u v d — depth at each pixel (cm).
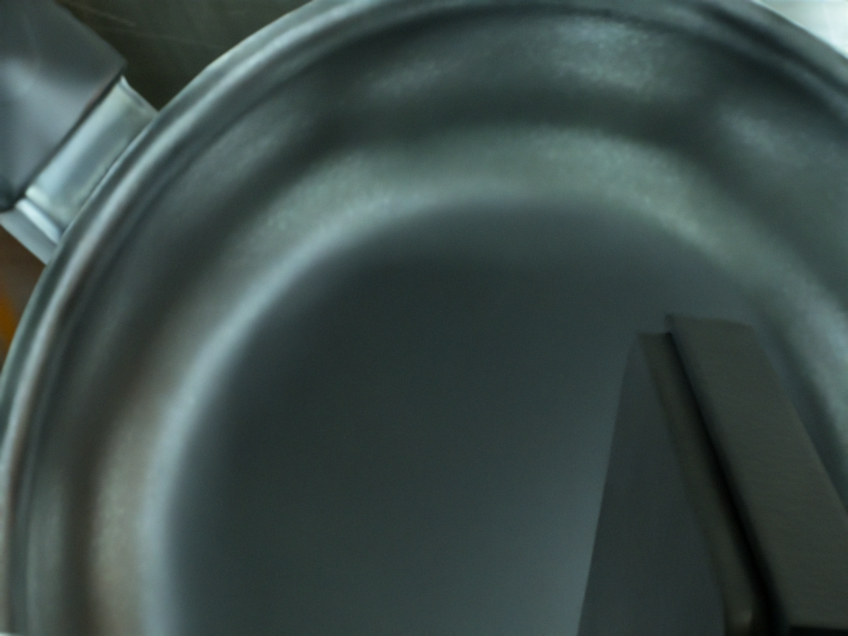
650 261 29.4
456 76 26.9
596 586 10.1
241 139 24.6
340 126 26.3
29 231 23.2
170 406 25.5
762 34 26.9
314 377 26.7
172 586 25.3
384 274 27.5
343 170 26.8
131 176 22.5
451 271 27.9
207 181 24.6
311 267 26.9
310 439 26.6
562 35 26.9
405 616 26.7
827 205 29.3
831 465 30.2
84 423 23.9
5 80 21.8
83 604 23.9
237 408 26.2
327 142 26.3
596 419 28.5
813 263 29.8
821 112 27.9
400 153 27.3
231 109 23.5
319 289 27.0
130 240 23.2
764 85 27.8
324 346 26.9
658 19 26.7
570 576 27.8
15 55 21.9
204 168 24.2
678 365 9.1
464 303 27.9
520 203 28.5
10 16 21.8
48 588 23.0
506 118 27.9
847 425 30.3
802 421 30.2
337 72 25.2
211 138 23.6
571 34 26.9
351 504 26.6
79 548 23.9
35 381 21.7
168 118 22.7
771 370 8.9
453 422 27.5
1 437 21.3
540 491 27.9
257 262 26.3
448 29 25.7
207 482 25.8
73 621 23.6
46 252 23.7
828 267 29.8
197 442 25.8
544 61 27.3
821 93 27.6
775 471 7.6
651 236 29.4
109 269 22.9
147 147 22.6
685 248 29.7
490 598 27.2
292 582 26.1
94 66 22.7
